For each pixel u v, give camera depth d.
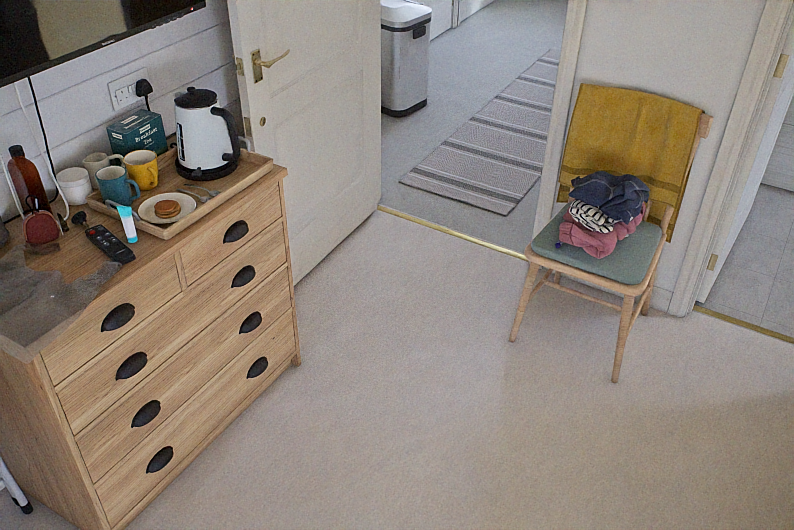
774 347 2.757
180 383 2.081
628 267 2.402
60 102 1.981
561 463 2.325
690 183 2.589
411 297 2.967
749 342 2.777
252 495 2.221
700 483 2.271
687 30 2.327
